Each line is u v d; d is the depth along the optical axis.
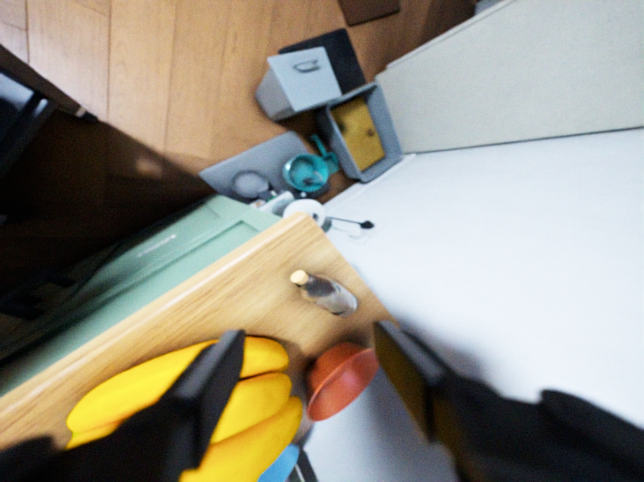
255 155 0.846
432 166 1.038
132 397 0.129
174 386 0.055
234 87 0.741
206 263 0.218
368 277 0.574
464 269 0.480
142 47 0.589
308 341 0.259
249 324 0.200
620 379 0.262
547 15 0.599
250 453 0.139
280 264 0.199
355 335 0.320
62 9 0.498
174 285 0.202
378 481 0.268
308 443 0.327
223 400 0.060
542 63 0.675
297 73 0.618
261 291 0.196
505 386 0.296
